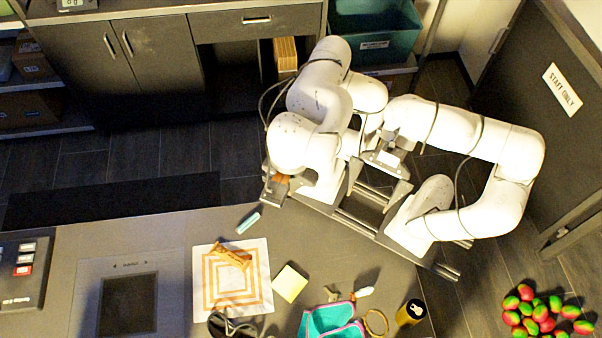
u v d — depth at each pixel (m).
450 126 0.742
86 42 1.894
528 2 1.879
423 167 2.456
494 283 2.101
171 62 2.071
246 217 1.269
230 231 1.244
